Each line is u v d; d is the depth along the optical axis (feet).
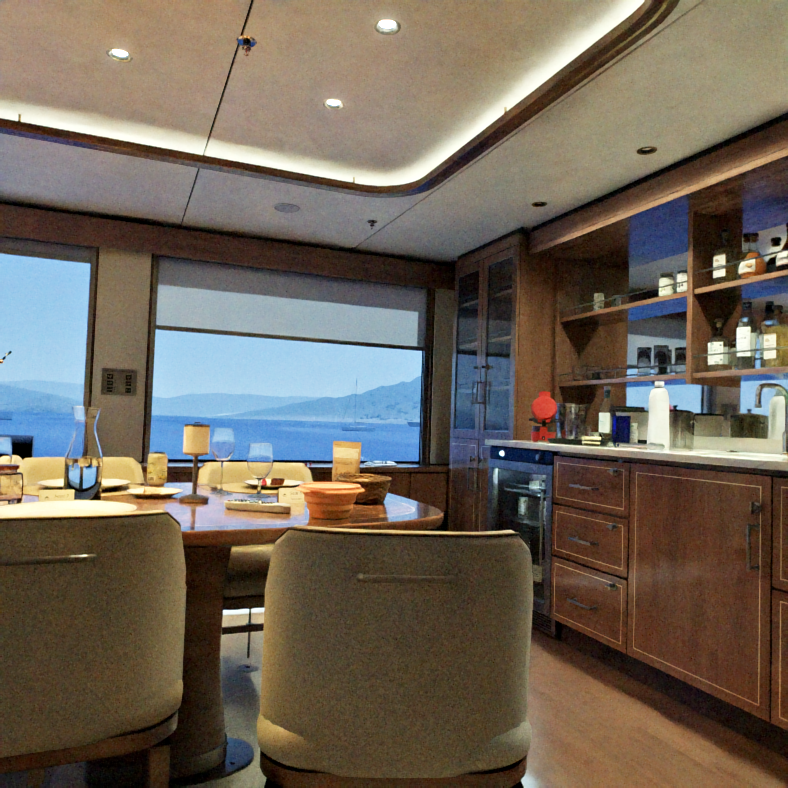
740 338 8.938
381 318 15.045
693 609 7.512
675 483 7.841
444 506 14.546
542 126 8.212
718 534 7.249
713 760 6.526
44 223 11.946
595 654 9.300
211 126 8.537
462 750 3.610
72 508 5.209
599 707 7.679
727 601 7.103
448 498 14.449
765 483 6.752
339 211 11.819
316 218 12.275
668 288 10.256
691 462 7.556
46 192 11.320
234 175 10.228
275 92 7.580
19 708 3.680
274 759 3.639
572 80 6.668
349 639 3.551
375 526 5.221
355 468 7.290
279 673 3.680
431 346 15.326
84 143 8.641
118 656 3.893
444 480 14.563
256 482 7.717
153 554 3.996
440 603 3.561
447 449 15.377
